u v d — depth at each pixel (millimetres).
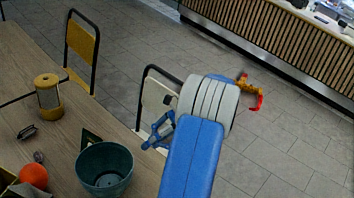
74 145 554
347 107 3198
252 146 2033
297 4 2875
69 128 576
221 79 463
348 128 3070
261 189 1744
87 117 645
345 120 3193
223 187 1589
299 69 3106
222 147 1854
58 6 1917
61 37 1651
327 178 2187
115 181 557
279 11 2794
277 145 2200
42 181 388
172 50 2492
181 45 2665
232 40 3108
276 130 2357
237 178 1708
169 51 2448
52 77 512
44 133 506
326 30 2765
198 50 2769
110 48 1957
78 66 1568
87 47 922
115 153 568
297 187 1934
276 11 2806
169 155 311
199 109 344
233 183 1658
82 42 924
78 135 583
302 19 2789
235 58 3062
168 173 302
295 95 3067
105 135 647
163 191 293
